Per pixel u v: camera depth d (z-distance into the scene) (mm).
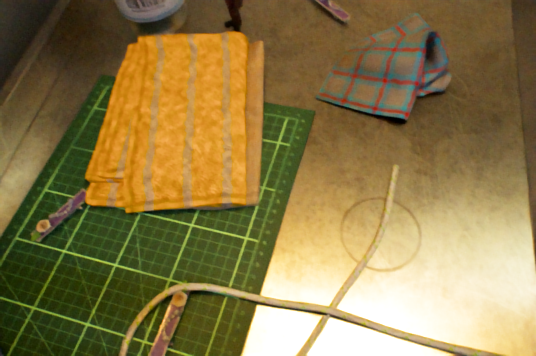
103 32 516
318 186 391
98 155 411
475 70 442
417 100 429
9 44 456
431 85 430
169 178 380
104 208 393
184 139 398
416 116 420
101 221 387
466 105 421
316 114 430
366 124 420
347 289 339
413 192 380
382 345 321
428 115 419
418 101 428
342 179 392
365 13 495
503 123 408
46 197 404
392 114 414
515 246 349
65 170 417
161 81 436
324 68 459
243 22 505
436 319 327
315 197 385
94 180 396
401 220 368
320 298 342
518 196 370
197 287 339
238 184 378
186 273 357
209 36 461
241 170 385
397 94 421
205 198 374
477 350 303
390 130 414
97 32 517
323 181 393
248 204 381
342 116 427
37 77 453
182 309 336
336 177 394
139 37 465
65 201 400
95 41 509
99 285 357
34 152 436
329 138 415
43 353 334
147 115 417
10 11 452
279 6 513
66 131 441
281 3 515
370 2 504
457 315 327
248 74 455
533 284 334
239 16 473
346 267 352
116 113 429
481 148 396
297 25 495
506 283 336
